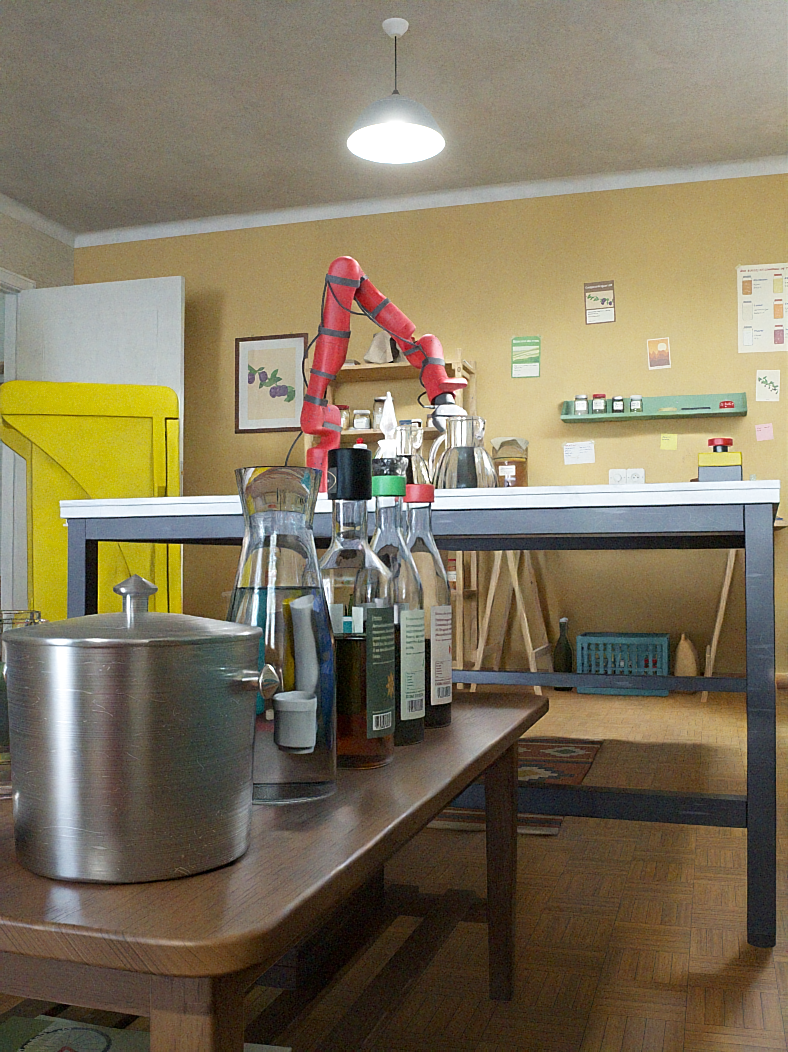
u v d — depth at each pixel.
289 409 5.521
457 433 2.488
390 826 0.712
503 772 1.362
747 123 4.430
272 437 5.551
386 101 3.483
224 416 5.639
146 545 4.101
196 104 4.249
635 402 4.894
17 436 4.624
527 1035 1.252
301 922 0.551
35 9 3.482
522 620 4.558
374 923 1.258
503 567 5.158
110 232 5.865
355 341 5.431
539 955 1.516
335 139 4.620
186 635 0.586
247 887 0.573
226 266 5.669
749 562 1.559
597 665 4.656
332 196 5.346
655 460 4.959
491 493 1.688
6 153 4.728
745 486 1.554
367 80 4.047
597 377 5.054
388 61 3.891
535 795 1.658
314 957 1.103
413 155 3.754
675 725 3.700
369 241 5.428
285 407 5.528
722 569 4.851
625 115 4.364
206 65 3.911
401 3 3.478
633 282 5.018
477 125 4.473
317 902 0.574
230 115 4.360
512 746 1.361
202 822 0.594
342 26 3.630
